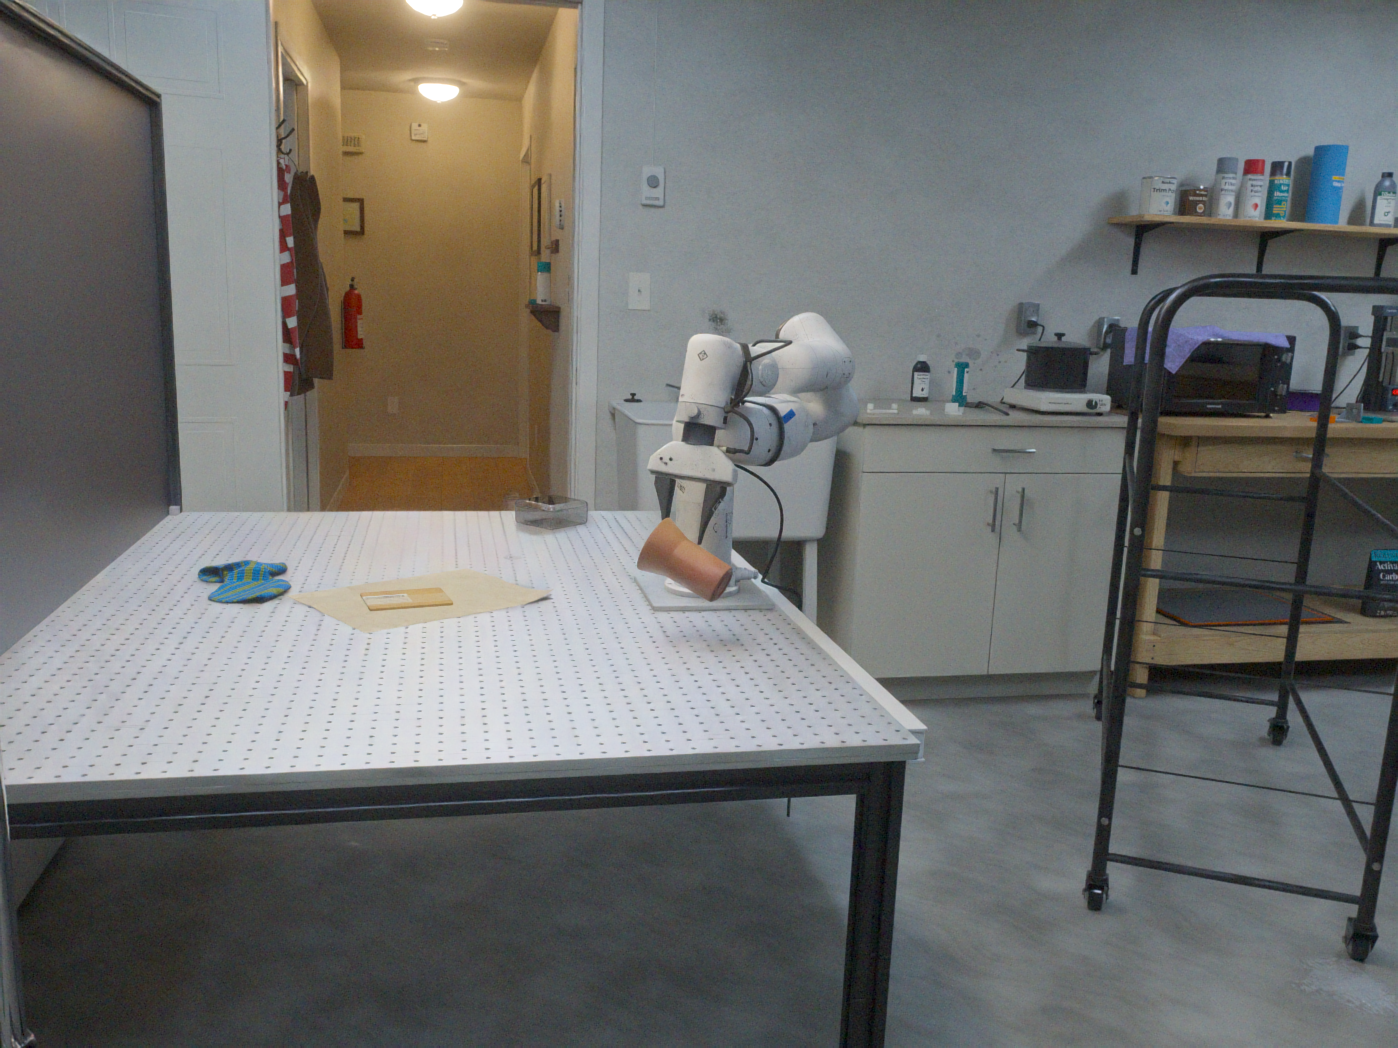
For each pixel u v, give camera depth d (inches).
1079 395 138.99
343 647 63.95
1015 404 144.79
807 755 52.15
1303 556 126.35
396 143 310.65
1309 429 138.19
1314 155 156.25
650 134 141.34
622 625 70.12
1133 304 158.43
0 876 28.29
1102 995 82.45
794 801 112.47
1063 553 138.30
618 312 144.88
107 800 46.74
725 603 74.41
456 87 288.17
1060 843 105.64
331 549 87.14
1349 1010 81.65
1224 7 152.53
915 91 146.69
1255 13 153.54
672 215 143.80
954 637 137.66
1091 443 136.13
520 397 329.07
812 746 52.28
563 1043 75.08
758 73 142.42
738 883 96.38
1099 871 92.34
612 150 140.83
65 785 45.87
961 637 137.85
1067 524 137.63
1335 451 142.70
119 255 82.87
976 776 119.98
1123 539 132.27
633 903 92.62
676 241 144.54
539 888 94.41
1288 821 111.90
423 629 67.82
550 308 208.25
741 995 80.95
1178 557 167.76
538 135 257.92
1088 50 150.06
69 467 71.58
